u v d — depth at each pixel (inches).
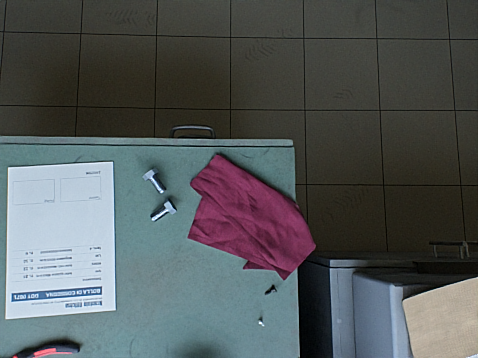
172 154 33.19
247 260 32.14
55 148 32.95
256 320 31.48
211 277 31.89
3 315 31.00
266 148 33.50
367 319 33.02
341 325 36.53
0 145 32.84
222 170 32.82
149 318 31.31
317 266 42.12
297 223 32.29
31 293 31.15
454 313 28.30
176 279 31.79
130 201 32.57
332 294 36.90
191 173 33.05
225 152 33.35
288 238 32.13
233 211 32.51
